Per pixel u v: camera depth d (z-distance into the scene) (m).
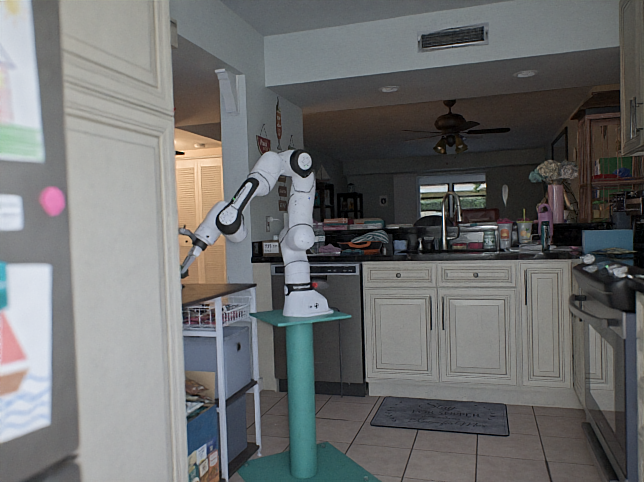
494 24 3.386
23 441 0.838
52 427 0.894
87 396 1.222
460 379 3.202
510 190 10.894
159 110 1.514
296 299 2.303
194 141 6.138
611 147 4.891
